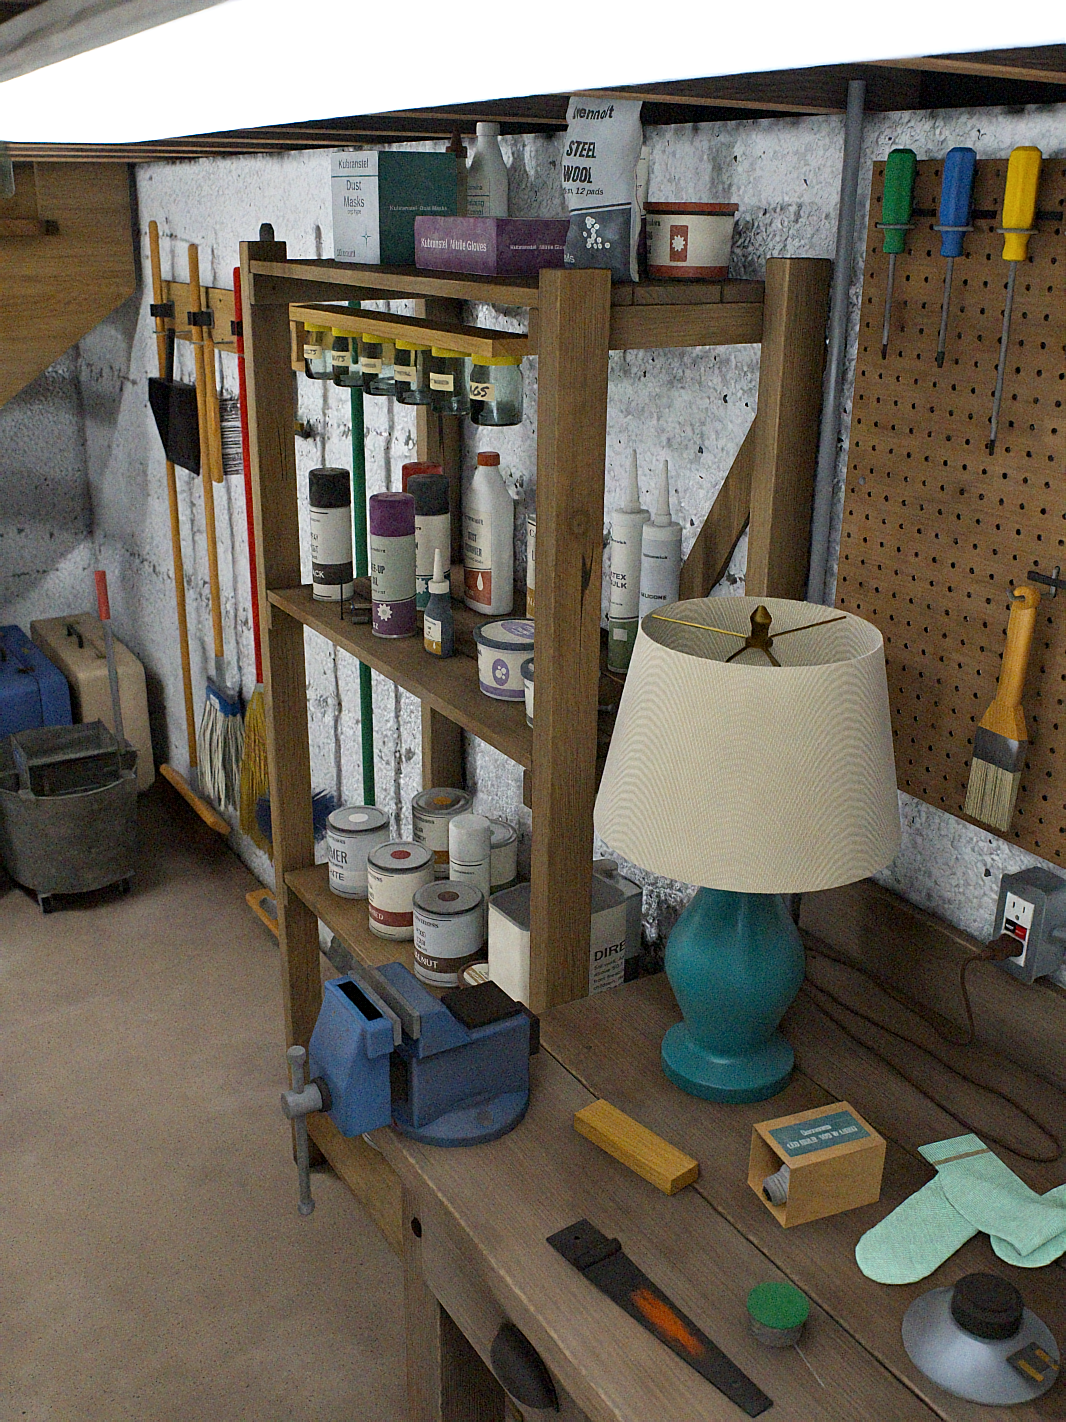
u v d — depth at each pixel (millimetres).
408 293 2149
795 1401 1025
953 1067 1425
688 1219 1214
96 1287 2316
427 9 350
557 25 312
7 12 1001
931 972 1532
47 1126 2723
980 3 252
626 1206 1230
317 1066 1289
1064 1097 1384
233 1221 2477
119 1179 2579
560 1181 1261
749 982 1323
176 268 3435
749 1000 1328
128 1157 2639
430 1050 1271
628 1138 1291
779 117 1683
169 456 3530
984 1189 1225
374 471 2624
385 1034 1237
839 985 1584
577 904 1596
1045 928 1359
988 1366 1033
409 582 1942
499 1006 1342
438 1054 1291
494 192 1931
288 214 2777
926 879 1553
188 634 3894
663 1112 1359
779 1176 1225
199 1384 2126
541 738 1514
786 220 1559
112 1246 2410
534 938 1612
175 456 3483
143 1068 2914
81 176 3503
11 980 3234
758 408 1551
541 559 1447
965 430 1352
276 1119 2759
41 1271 2348
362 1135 2498
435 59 378
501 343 1492
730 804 1190
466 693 1744
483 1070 1327
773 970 1328
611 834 1280
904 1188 1254
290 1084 2563
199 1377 2139
